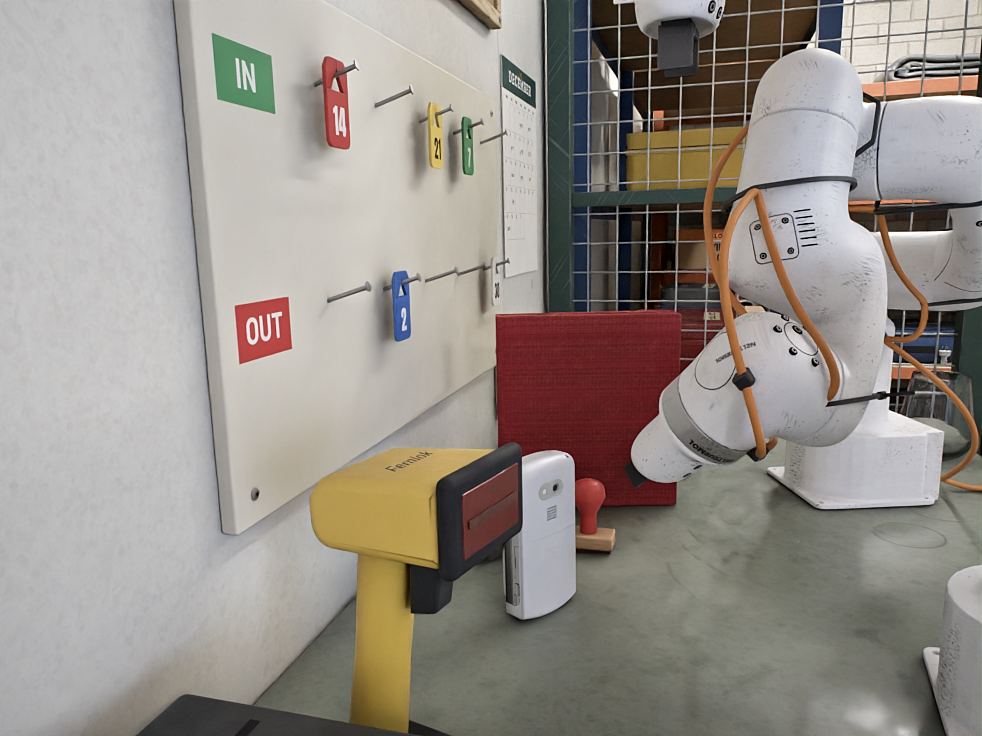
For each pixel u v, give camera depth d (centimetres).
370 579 39.3
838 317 55.2
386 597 39.4
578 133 136.2
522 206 115.2
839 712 46.4
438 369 78.2
